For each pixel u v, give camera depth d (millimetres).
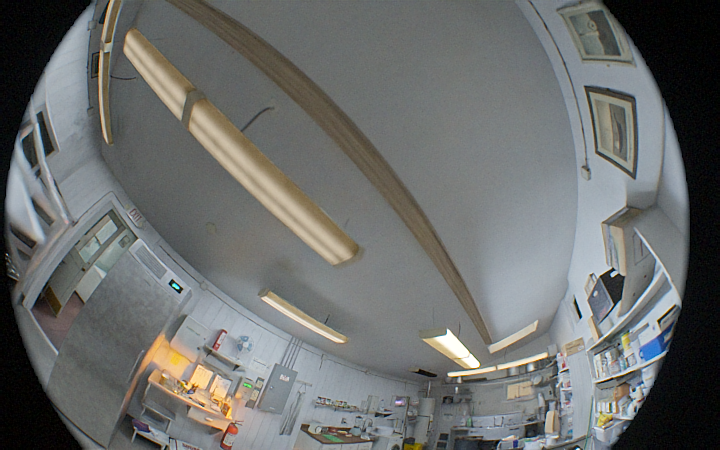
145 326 764
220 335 1615
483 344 2468
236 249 1536
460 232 1230
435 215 1178
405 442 2505
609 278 390
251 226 1369
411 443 2428
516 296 1643
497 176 960
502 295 1629
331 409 2181
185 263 1775
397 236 1300
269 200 811
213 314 1801
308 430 1635
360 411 2485
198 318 1633
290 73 720
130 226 1281
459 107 780
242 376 1645
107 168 1046
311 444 1367
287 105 873
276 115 907
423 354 2604
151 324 813
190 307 1615
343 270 1534
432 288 1588
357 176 1088
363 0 481
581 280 1017
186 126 618
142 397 552
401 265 1451
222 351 1656
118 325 570
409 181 1071
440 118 838
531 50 408
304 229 878
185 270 1732
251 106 872
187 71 677
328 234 862
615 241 311
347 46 667
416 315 1861
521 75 548
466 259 1366
